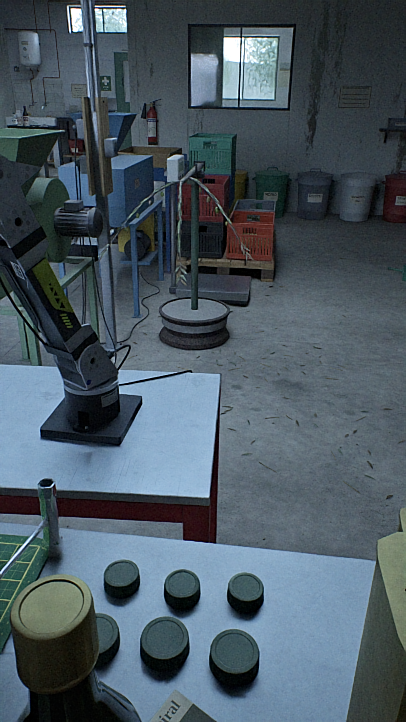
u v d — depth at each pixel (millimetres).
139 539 666
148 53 6339
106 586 592
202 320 3082
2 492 818
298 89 6308
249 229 4808
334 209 6821
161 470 854
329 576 620
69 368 900
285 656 532
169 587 584
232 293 3757
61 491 810
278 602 588
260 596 576
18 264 753
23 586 598
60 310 814
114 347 2871
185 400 1050
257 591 581
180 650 519
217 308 3279
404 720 266
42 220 2375
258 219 5080
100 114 2576
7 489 815
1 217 696
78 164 2723
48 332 862
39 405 1025
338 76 6206
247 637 532
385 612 288
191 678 511
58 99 10281
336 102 6318
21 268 749
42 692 222
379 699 293
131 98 6562
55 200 2505
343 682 511
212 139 4519
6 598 584
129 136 9985
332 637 552
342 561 641
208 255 4356
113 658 528
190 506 807
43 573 618
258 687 505
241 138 6601
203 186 2543
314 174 6288
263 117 6475
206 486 821
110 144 2641
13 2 9717
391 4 5871
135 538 667
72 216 2486
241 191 6502
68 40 9858
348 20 5974
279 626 562
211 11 6090
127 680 509
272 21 6061
